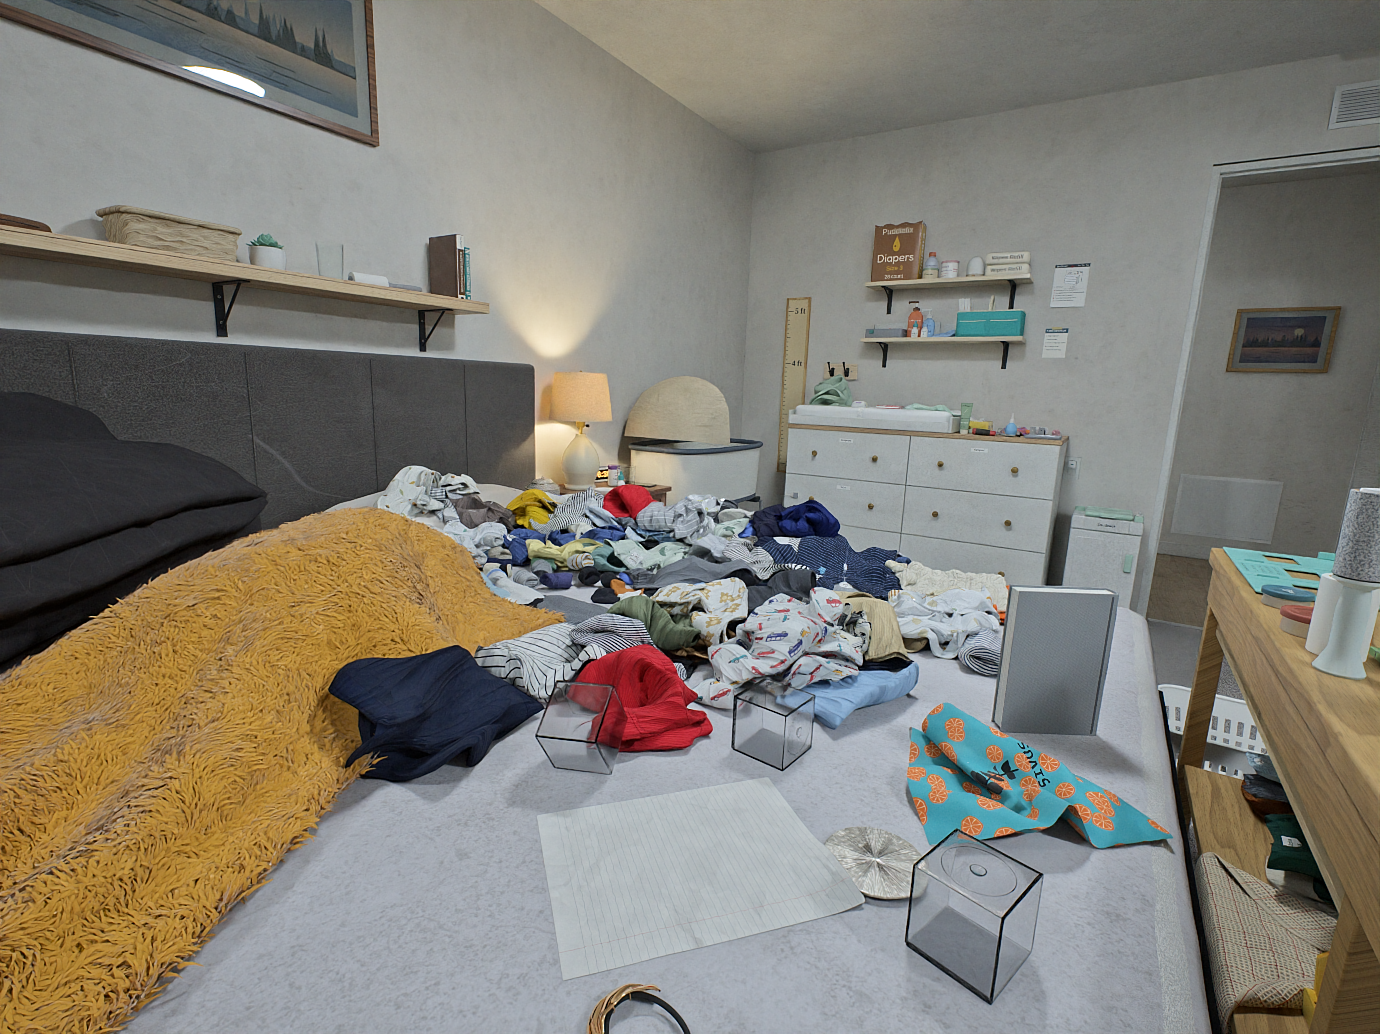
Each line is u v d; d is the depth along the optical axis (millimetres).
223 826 625
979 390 3506
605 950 557
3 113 1368
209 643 838
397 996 510
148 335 1620
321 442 1906
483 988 519
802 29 2592
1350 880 579
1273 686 883
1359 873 564
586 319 2926
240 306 1779
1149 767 874
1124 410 3179
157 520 1147
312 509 1909
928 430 3179
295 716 776
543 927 579
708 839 698
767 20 2538
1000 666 957
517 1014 499
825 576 1663
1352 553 761
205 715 713
